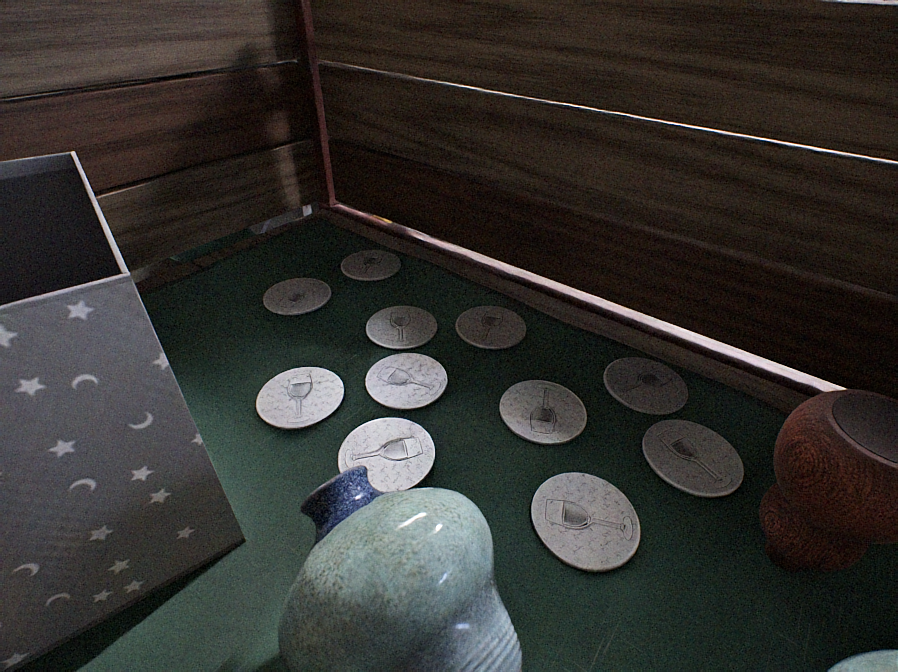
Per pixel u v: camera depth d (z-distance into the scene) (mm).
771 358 631
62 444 298
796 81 487
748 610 405
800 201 532
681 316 678
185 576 416
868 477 319
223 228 868
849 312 554
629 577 424
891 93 451
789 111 502
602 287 732
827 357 590
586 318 737
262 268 829
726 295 628
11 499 296
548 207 723
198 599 401
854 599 414
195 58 728
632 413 581
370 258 853
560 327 714
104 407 302
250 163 862
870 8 434
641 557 439
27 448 287
